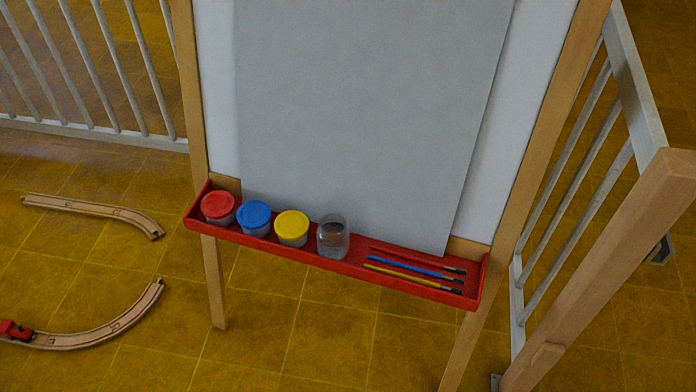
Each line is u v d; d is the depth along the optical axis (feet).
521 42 2.121
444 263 2.868
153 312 4.200
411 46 2.253
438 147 2.499
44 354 3.951
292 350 4.014
